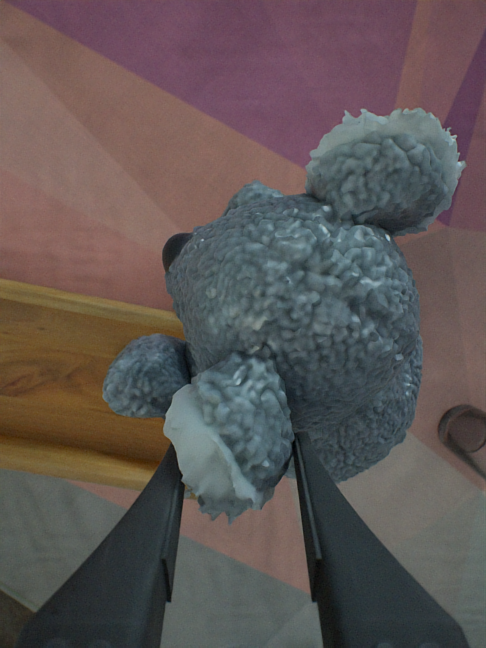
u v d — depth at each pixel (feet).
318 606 0.357
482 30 1.318
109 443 1.374
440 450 1.483
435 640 0.288
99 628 0.295
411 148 0.468
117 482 1.250
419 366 0.863
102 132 1.289
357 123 0.478
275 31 1.283
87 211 1.315
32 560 1.444
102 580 0.327
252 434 0.415
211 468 0.406
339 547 0.353
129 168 1.307
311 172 0.529
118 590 0.320
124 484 1.253
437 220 1.383
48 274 1.331
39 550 1.441
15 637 4.660
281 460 0.454
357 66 1.309
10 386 1.331
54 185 1.300
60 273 1.333
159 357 0.861
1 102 1.262
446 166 0.510
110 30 1.256
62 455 1.299
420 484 1.495
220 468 0.409
